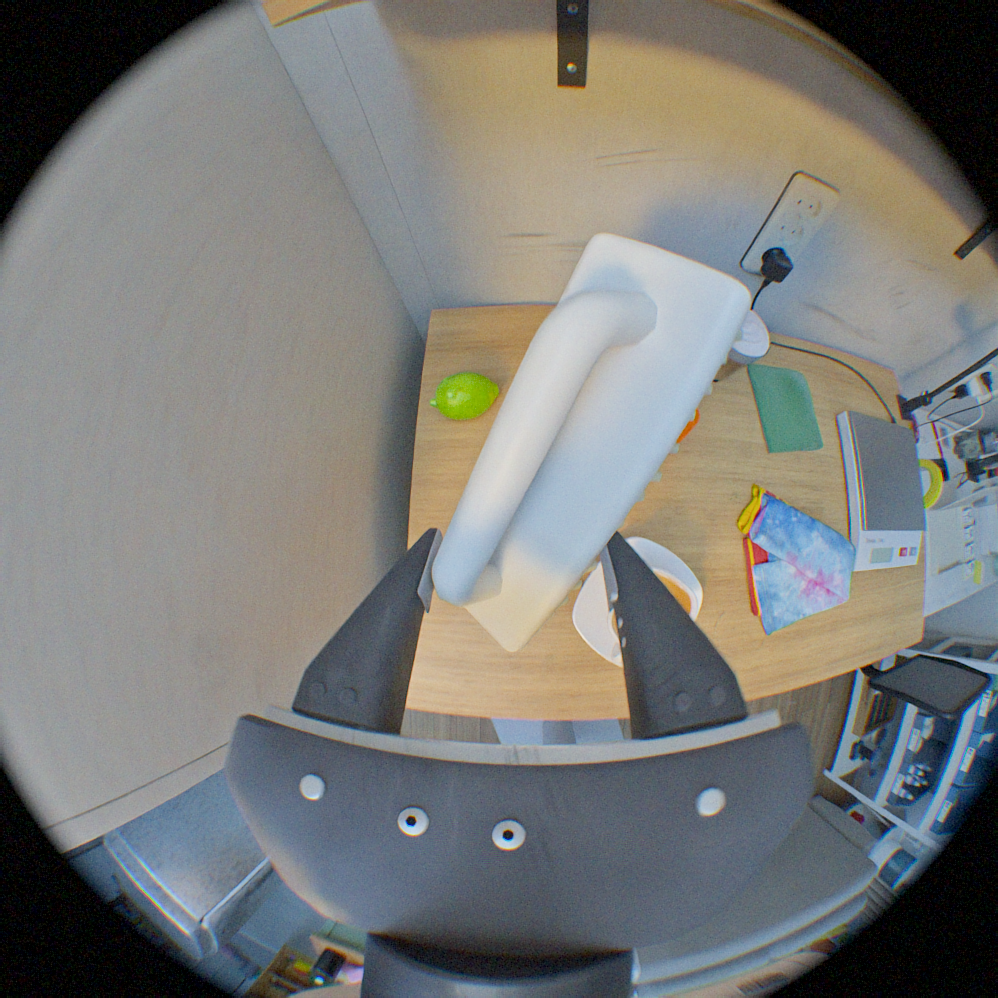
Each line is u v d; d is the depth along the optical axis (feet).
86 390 0.251
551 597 0.389
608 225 1.047
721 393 1.377
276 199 0.561
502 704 1.251
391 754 0.185
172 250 0.340
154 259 0.309
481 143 0.726
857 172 0.385
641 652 0.250
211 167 0.330
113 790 0.174
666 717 0.199
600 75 0.445
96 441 0.284
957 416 1.413
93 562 0.277
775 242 0.865
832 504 1.233
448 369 1.507
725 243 0.992
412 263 1.299
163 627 0.405
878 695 2.677
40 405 0.171
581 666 1.251
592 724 3.617
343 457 1.123
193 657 0.463
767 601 1.157
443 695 1.276
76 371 0.225
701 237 1.001
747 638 1.191
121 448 0.335
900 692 1.322
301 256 0.736
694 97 0.435
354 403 1.178
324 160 0.677
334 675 0.243
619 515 0.330
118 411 0.321
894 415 1.246
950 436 1.471
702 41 0.237
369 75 0.431
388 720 0.231
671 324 0.259
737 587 1.235
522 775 0.169
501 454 0.263
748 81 0.304
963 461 1.403
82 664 0.218
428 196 0.942
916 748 1.463
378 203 0.948
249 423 0.662
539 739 3.642
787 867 1.580
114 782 0.185
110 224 0.188
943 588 1.291
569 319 0.215
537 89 0.520
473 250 1.236
